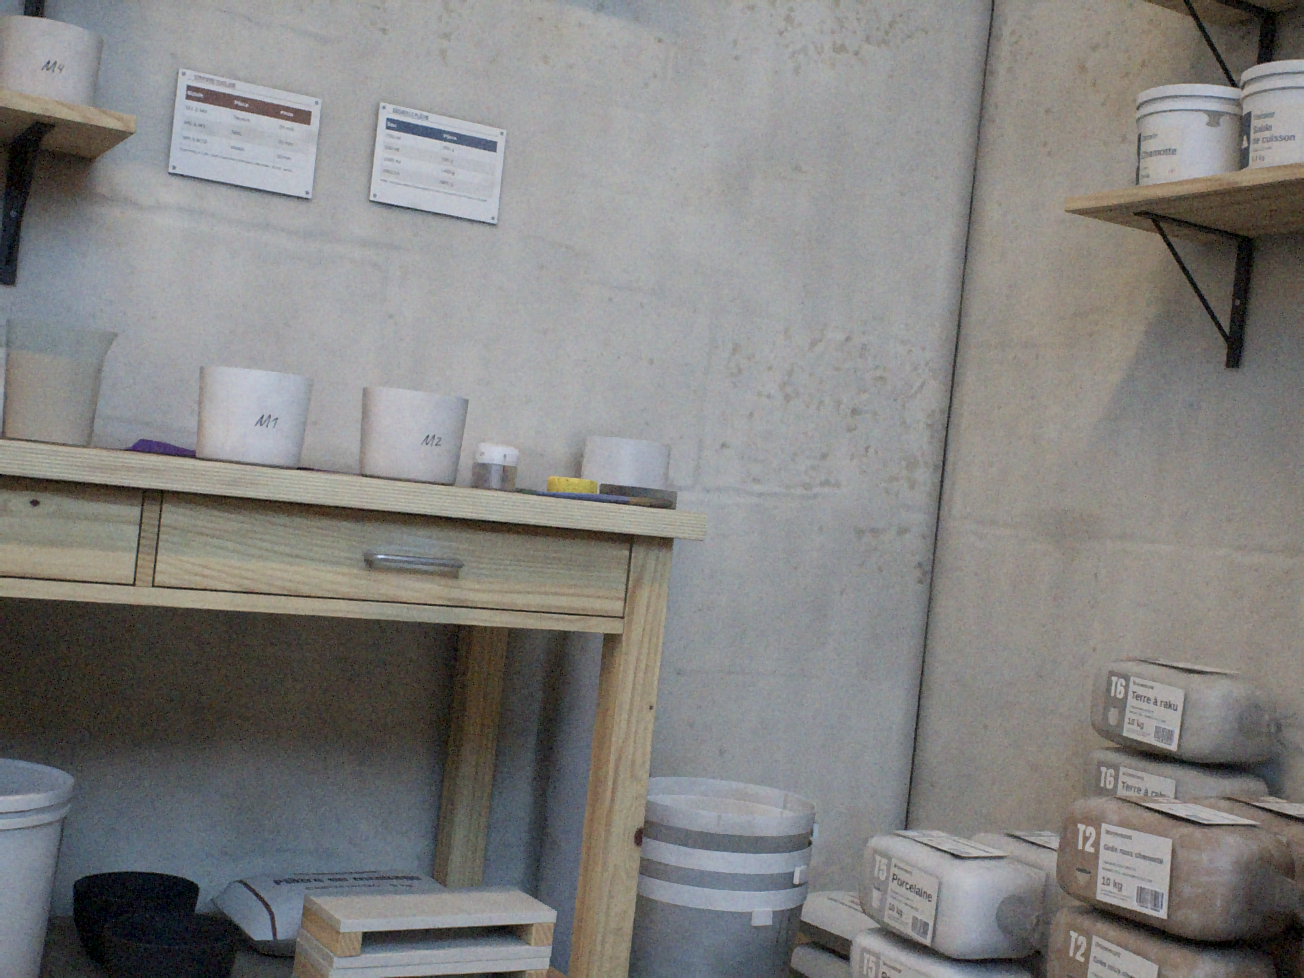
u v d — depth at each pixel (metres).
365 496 1.975
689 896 2.416
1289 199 2.266
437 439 2.088
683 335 2.866
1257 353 2.538
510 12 2.678
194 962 1.985
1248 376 2.549
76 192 2.366
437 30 2.619
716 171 2.881
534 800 2.770
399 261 2.608
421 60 2.609
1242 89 2.341
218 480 1.888
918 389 3.124
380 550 2.023
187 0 2.428
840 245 3.017
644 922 2.455
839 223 3.014
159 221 2.424
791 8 2.940
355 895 2.205
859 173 3.030
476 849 2.642
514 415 2.715
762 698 2.987
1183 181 2.311
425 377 2.638
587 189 2.761
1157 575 2.667
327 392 2.561
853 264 3.034
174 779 2.474
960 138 3.141
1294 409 2.469
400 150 2.592
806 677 3.029
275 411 1.994
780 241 2.953
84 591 1.855
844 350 3.035
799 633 3.016
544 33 2.707
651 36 2.806
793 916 2.493
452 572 2.071
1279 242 2.522
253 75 2.482
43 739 2.380
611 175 2.782
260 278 2.502
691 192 2.861
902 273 3.090
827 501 3.033
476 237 2.668
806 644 3.024
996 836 2.381
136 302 2.414
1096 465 2.809
